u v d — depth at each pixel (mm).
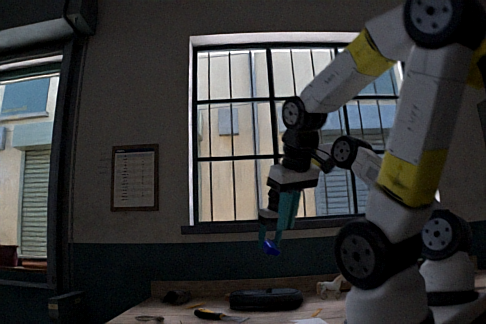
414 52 447
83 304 1570
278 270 1626
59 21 1640
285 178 722
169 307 1314
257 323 1021
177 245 1656
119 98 1821
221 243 1657
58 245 1619
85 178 1730
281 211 786
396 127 490
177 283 1595
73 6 1637
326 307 1187
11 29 1625
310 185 771
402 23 459
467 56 422
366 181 948
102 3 1963
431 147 450
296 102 683
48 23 1640
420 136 456
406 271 537
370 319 516
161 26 1913
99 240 1663
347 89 592
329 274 1597
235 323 1033
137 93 1825
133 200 1688
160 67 1855
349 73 565
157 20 1923
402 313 497
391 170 505
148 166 1723
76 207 1699
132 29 1913
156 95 1820
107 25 1925
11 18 1604
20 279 1617
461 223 699
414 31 433
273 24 1905
